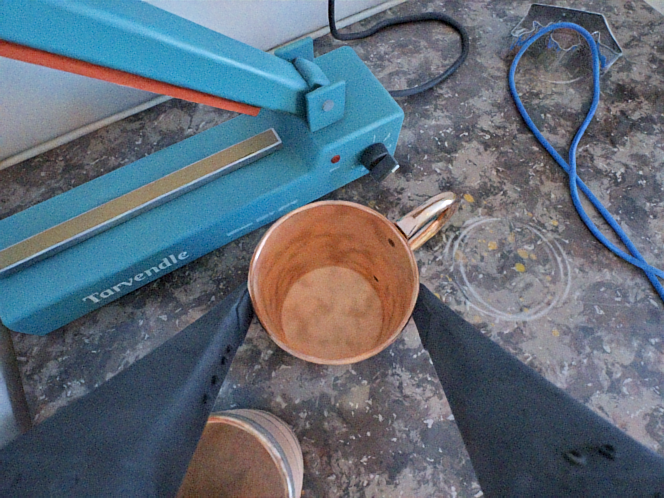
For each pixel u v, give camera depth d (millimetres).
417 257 277
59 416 89
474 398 102
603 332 254
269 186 251
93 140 322
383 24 363
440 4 379
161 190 242
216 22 308
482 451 95
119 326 261
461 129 320
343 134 239
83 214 236
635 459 78
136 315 264
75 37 134
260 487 217
